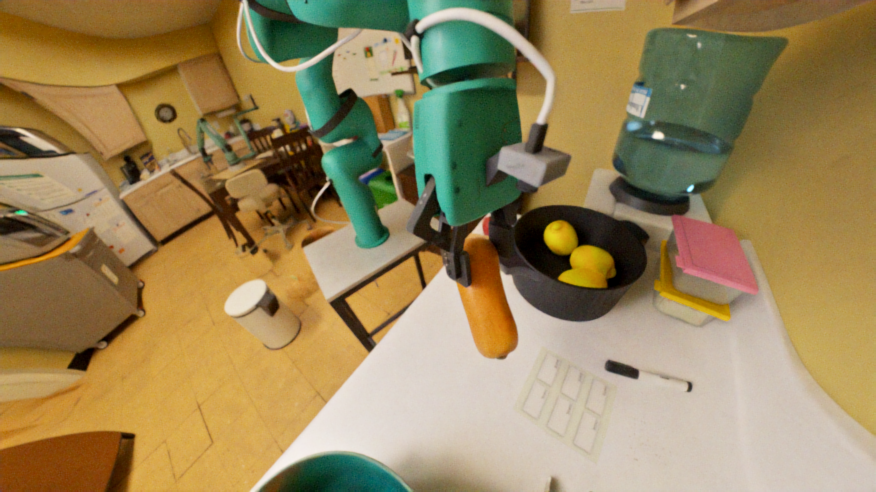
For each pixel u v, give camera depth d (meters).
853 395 0.165
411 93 1.460
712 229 0.362
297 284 1.739
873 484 0.145
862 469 0.147
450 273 0.219
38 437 0.956
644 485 0.218
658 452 0.241
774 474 0.176
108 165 2.115
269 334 1.287
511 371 0.360
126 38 1.757
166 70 2.353
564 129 1.103
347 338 1.411
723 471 0.198
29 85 1.512
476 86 0.138
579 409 0.303
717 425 0.239
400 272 1.813
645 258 0.361
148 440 0.903
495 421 0.309
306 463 0.213
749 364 0.263
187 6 1.713
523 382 0.344
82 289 1.207
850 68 0.239
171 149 2.786
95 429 0.942
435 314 0.460
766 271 0.305
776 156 0.319
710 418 0.250
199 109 2.797
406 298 1.609
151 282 2.081
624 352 0.354
